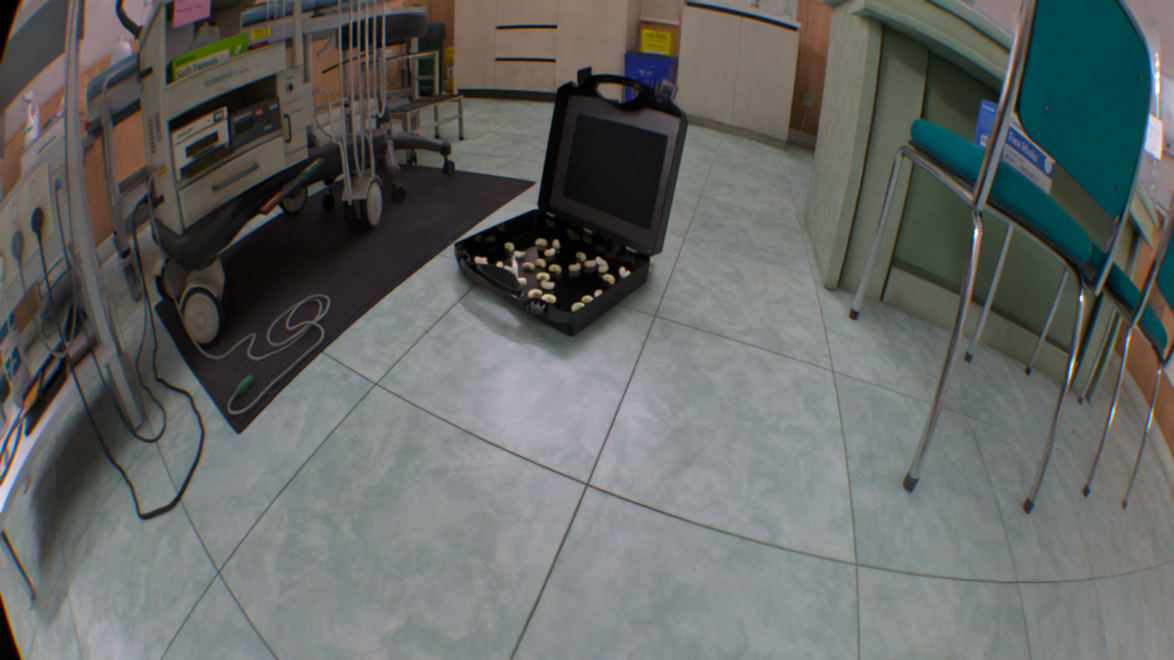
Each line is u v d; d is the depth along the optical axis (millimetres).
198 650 239
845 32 973
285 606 342
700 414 671
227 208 623
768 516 524
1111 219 490
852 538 487
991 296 744
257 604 327
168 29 403
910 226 944
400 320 799
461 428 609
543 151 1851
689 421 658
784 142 2593
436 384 673
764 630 401
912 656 336
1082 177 259
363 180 1040
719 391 716
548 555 470
